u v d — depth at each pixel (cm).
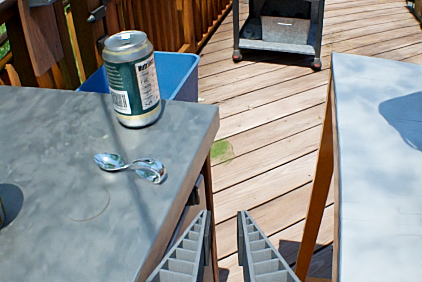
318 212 81.4
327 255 133.6
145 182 42.1
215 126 53.3
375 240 31.0
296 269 97.5
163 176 41.1
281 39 248.6
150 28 191.5
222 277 129.4
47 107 56.3
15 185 42.2
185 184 43.1
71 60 127.6
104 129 50.6
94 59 144.7
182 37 250.1
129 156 45.8
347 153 40.6
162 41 212.3
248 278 12.3
